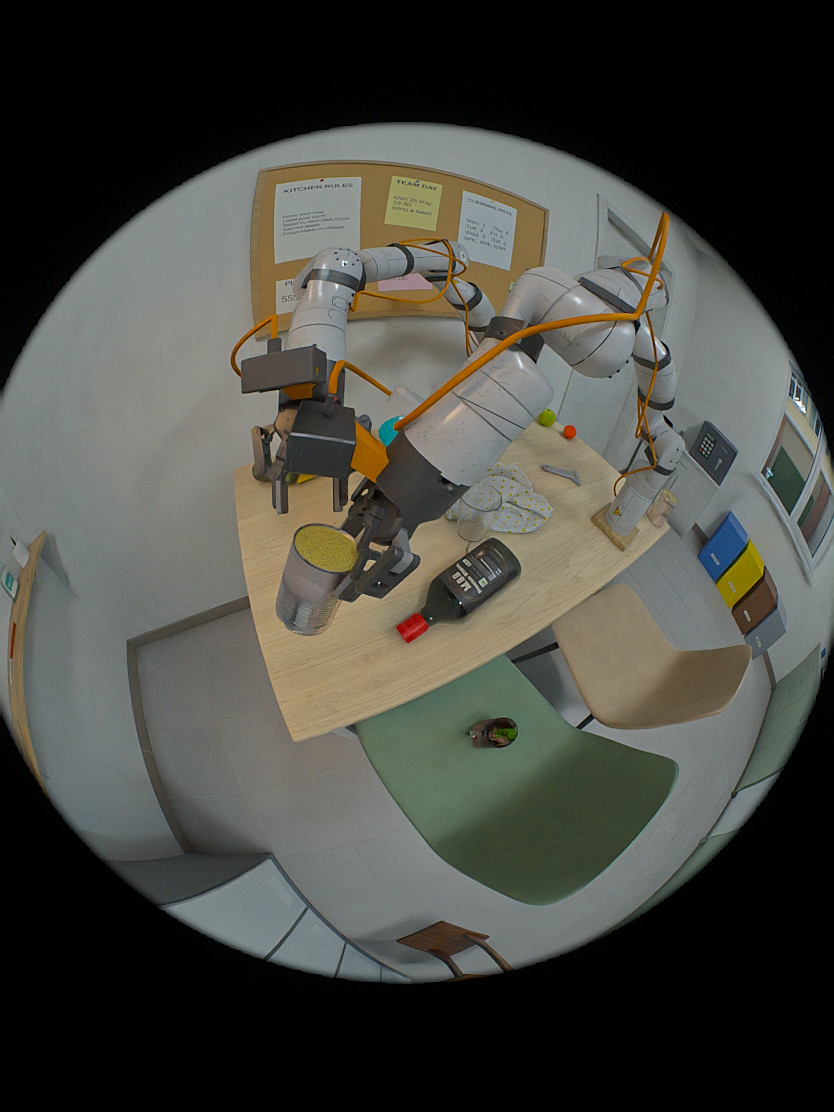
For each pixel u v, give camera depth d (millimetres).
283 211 258
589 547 669
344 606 550
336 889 539
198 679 1071
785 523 728
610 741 475
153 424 555
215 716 983
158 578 926
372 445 225
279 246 354
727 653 446
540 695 704
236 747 916
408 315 660
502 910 426
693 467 1473
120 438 506
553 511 722
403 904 501
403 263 306
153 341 384
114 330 267
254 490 732
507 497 687
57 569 544
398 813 823
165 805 588
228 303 432
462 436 201
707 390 1204
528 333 148
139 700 908
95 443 450
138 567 833
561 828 327
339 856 668
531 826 386
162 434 594
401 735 642
